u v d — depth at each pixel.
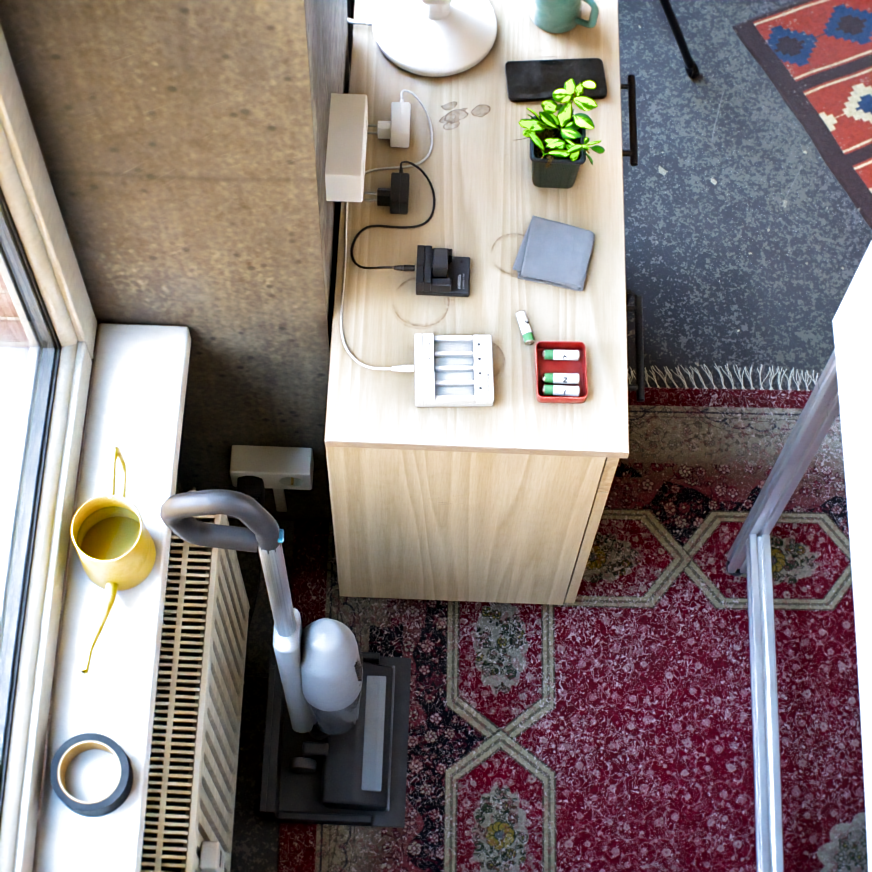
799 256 3.259
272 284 2.221
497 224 2.370
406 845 2.772
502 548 2.591
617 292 2.327
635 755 2.841
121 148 1.933
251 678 2.893
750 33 3.477
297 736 2.842
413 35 2.461
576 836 2.782
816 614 2.949
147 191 2.018
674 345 3.173
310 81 1.811
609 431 2.239
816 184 3.330
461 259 2.329
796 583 2.973
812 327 3.194
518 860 2.764
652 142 3.365
